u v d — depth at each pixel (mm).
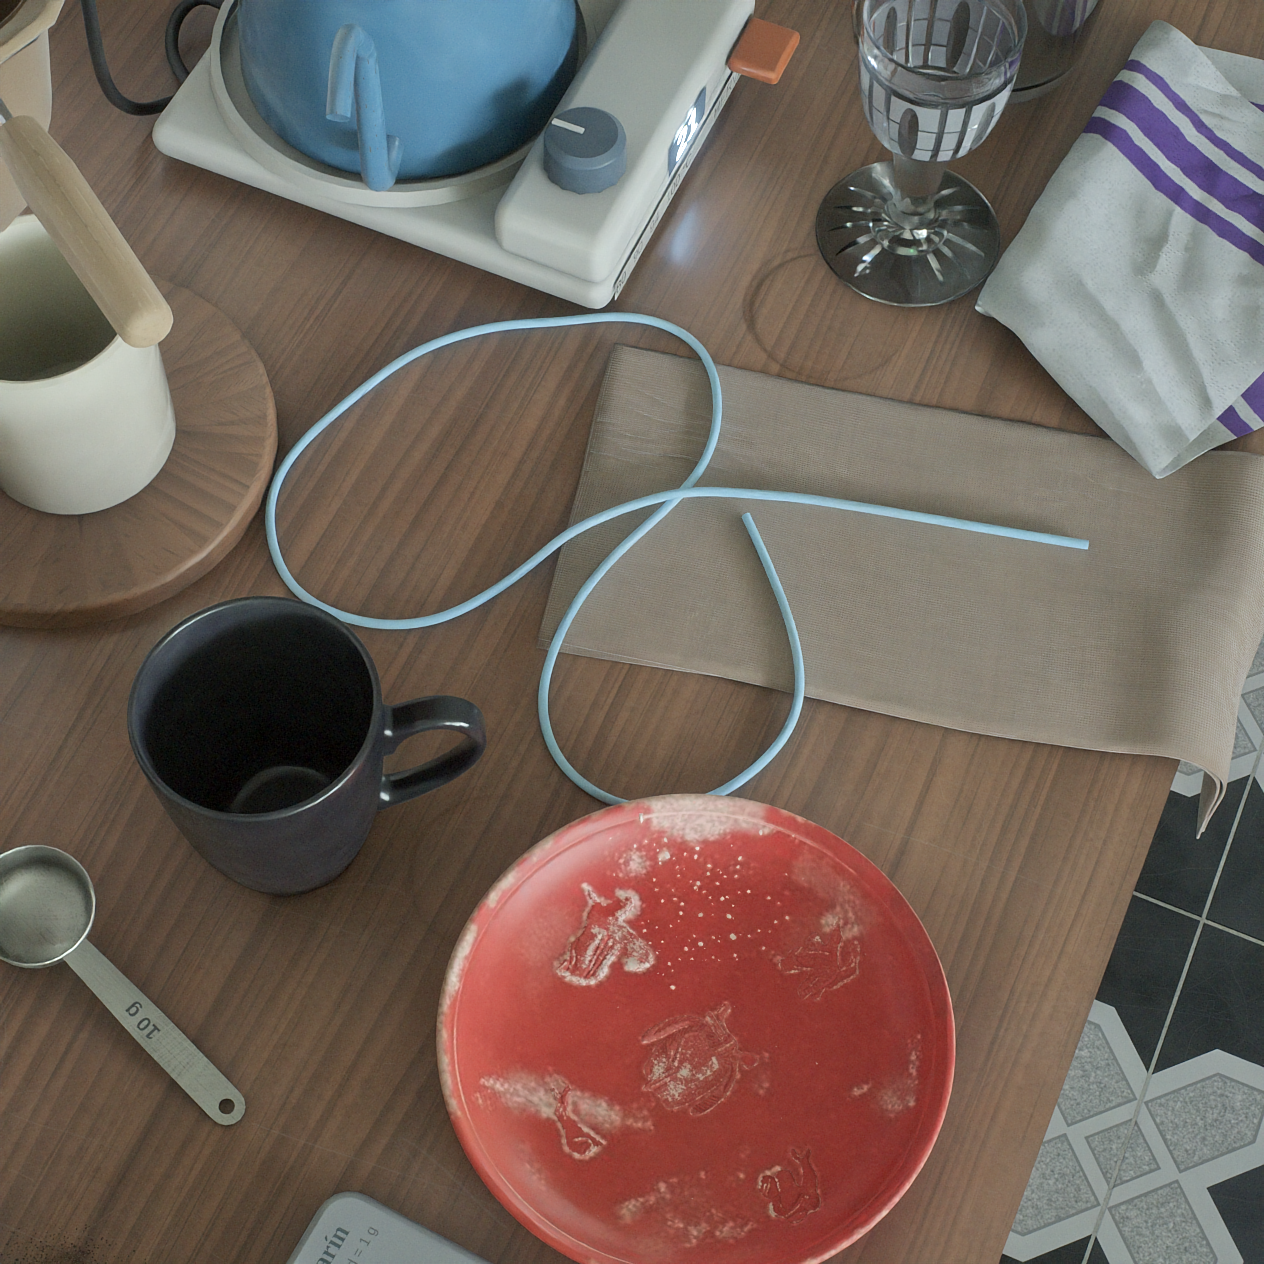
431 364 975
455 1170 808
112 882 860
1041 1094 823
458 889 859
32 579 906
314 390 968
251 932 851
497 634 912
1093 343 963
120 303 643
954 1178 808
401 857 865
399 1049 829
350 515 938
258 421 944
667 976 833
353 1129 815
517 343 981
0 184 769
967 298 995
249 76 995
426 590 922
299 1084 823
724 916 844
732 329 984
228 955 846
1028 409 967
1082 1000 841
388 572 926
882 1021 822
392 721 799
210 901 856
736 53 1009
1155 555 929
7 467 893
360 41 846
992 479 947
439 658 907
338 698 837
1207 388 966
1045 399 969
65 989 839
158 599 916
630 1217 788
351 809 792
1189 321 981
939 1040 804
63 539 915
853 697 897
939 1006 809
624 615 913
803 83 1053
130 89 1048
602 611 914
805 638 909
